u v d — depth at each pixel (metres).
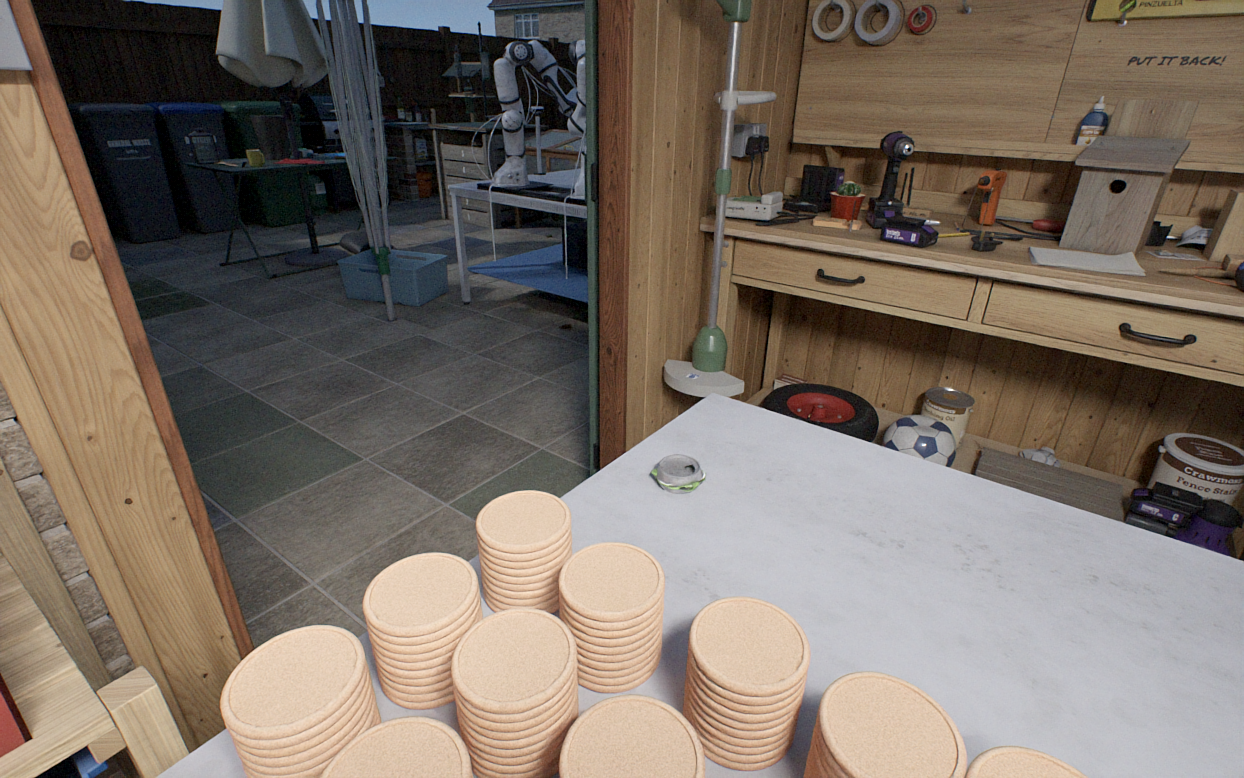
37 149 0.684
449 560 0.598
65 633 0.802
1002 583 0.724
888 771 0.421
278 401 2.770
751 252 1.877
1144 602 0.701
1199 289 1.266
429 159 7.712
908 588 0.714
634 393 1.847
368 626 0.540
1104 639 0.652
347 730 0.472
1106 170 1.492
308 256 4.855
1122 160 1.442
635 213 1.605
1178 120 1.480
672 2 1.492
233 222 4.442
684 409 2.144
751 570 0.735
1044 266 1.412
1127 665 0.623
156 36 5.553
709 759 0.527
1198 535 1.592
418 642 0.525
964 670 0.614
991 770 0.423
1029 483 1.827
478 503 2.125
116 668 0.897
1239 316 1.233
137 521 0.866
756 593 0.702
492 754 0.481
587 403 2.811
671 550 0.764
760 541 0.783
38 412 0.747
